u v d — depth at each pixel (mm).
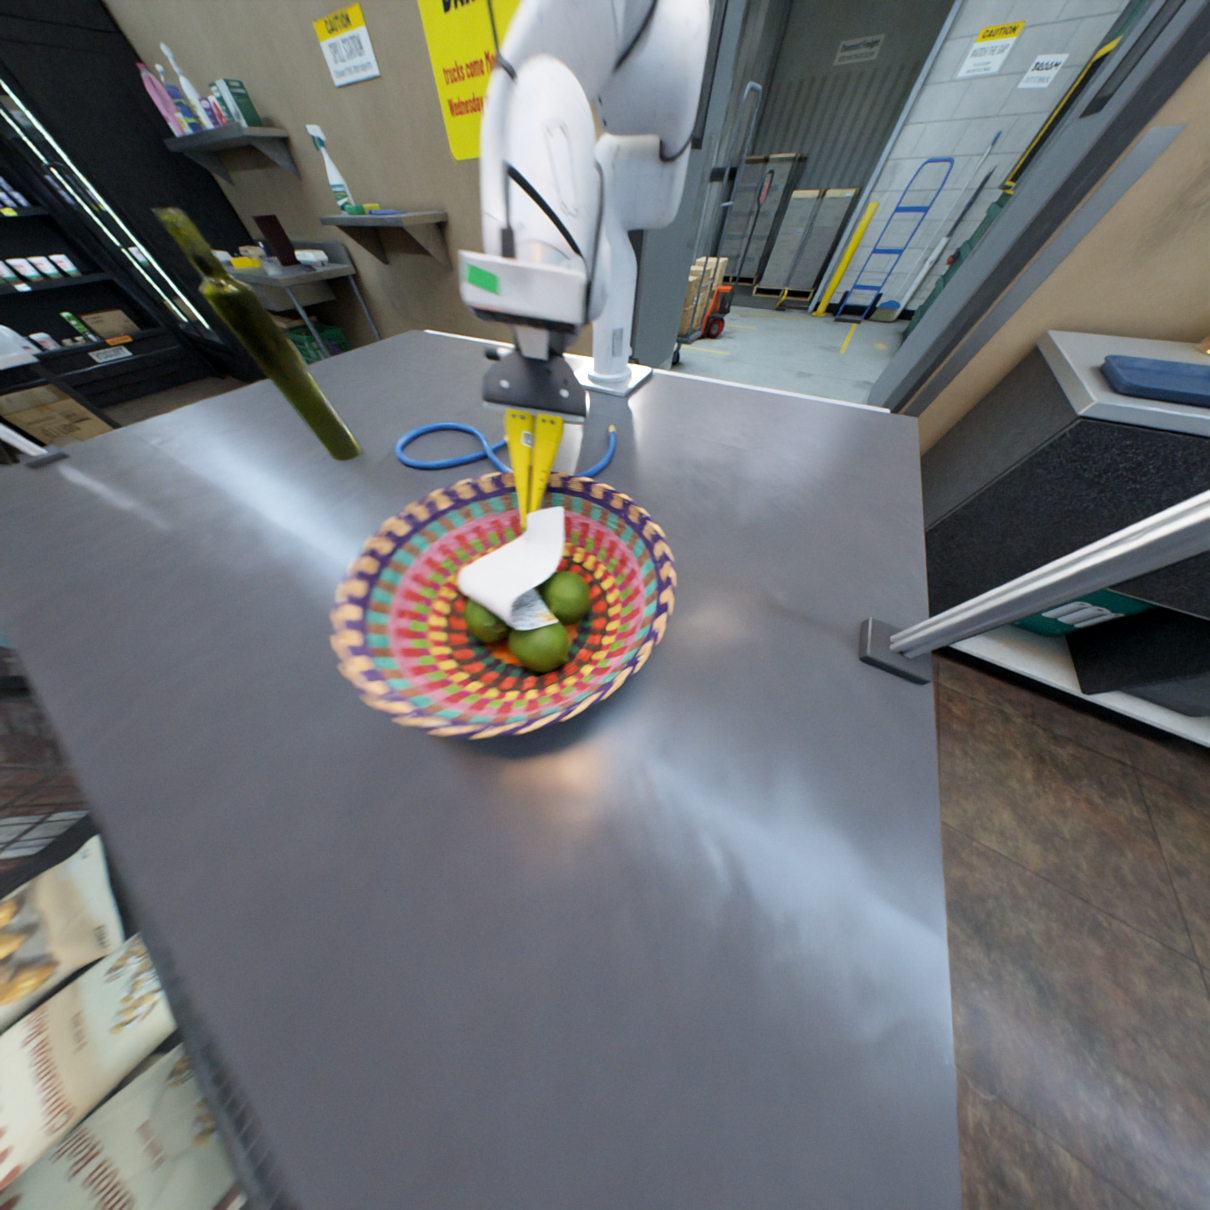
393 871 214
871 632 299
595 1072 163
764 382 2908
